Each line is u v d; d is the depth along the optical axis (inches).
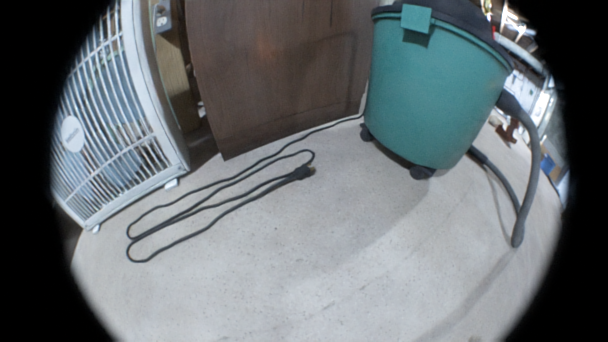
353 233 10.96
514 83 56.06
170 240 9.22
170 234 9.58
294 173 13.84
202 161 15.82
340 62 16.25
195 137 19.30
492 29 3.46
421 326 5.51
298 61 13.59
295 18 10.27
